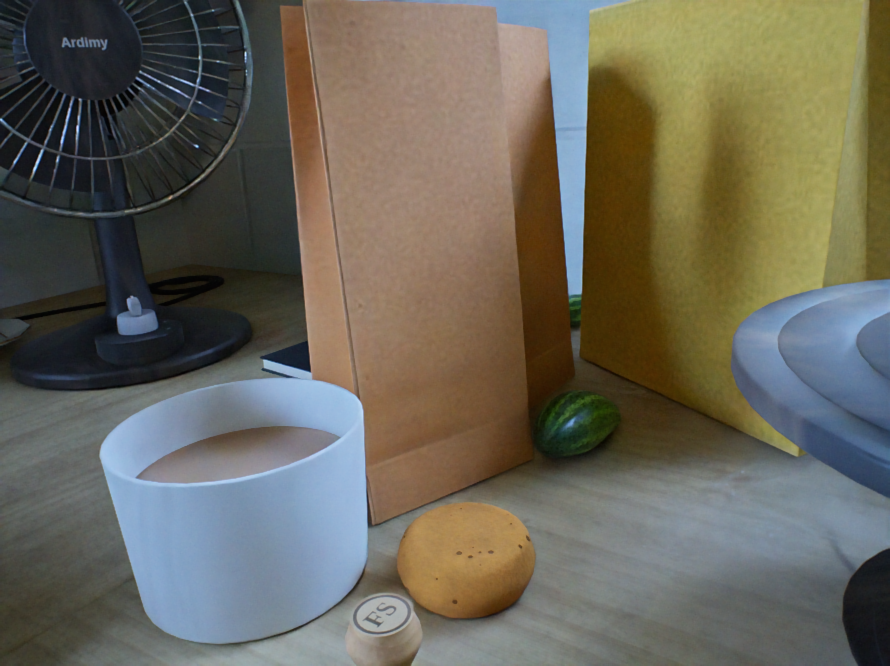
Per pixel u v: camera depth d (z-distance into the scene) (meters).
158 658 0.277
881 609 0.261
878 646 0.248
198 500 0.257
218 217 1.039
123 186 0.624
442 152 0.349
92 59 0.529
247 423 0.362
